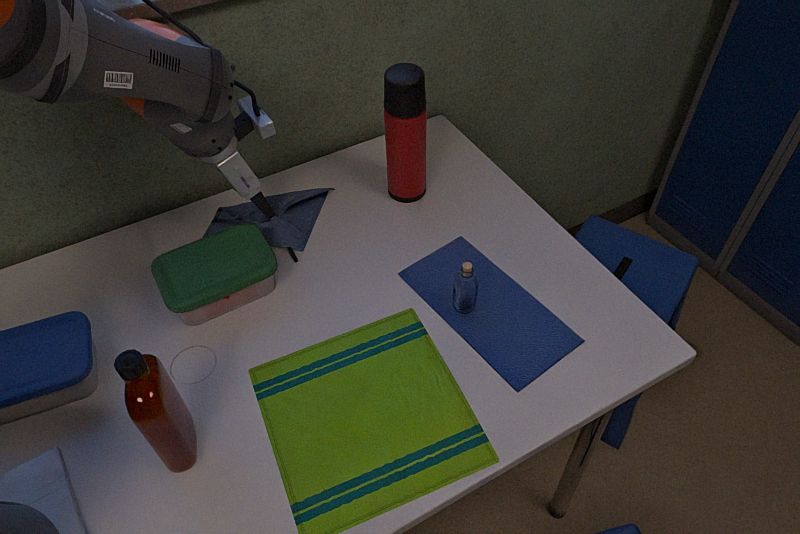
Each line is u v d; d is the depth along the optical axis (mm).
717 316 1886
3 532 692
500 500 1528
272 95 1158
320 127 1262
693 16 1634
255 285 1013
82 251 1130
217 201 1213
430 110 1383
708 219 1901
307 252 1113
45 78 673
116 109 1031
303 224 1160
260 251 1024
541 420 878
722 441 1618
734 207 1800
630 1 1477
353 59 1195
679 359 941
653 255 1459
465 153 1293
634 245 1483
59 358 892
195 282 982
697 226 1950
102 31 705
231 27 1036
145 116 856
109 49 712
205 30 1018
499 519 1497
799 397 1698
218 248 1032
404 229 1146
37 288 1073
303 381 931
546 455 1602
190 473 841
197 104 819
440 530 1484
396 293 1043
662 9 1554
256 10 1038
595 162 1859
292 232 1142
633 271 1428
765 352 1797
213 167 1197
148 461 854
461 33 1285
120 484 834
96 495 825
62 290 1068
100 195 1118
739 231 1819
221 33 1034
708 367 1767
